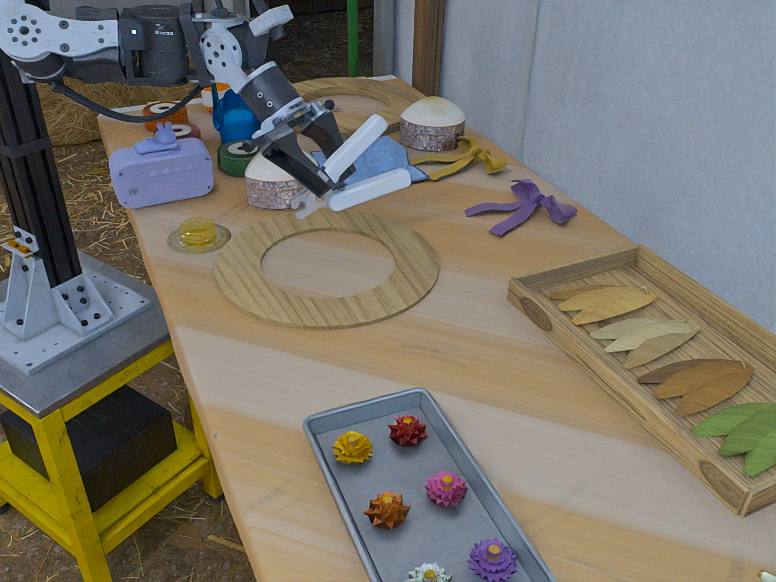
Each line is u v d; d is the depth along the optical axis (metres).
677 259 1.025
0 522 1.497
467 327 0.837
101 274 1.393
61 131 2.984
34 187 1.128
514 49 1.268
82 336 1.219
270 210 1.058
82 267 1.393
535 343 0.816
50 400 1.105
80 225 2.511
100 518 1.324
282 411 0.717
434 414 0.701
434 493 0.616
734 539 0.605
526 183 1.086
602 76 1.078
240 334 0.816
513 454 0.677
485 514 0.616
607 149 1.102
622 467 0.667
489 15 1.324
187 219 1.030
